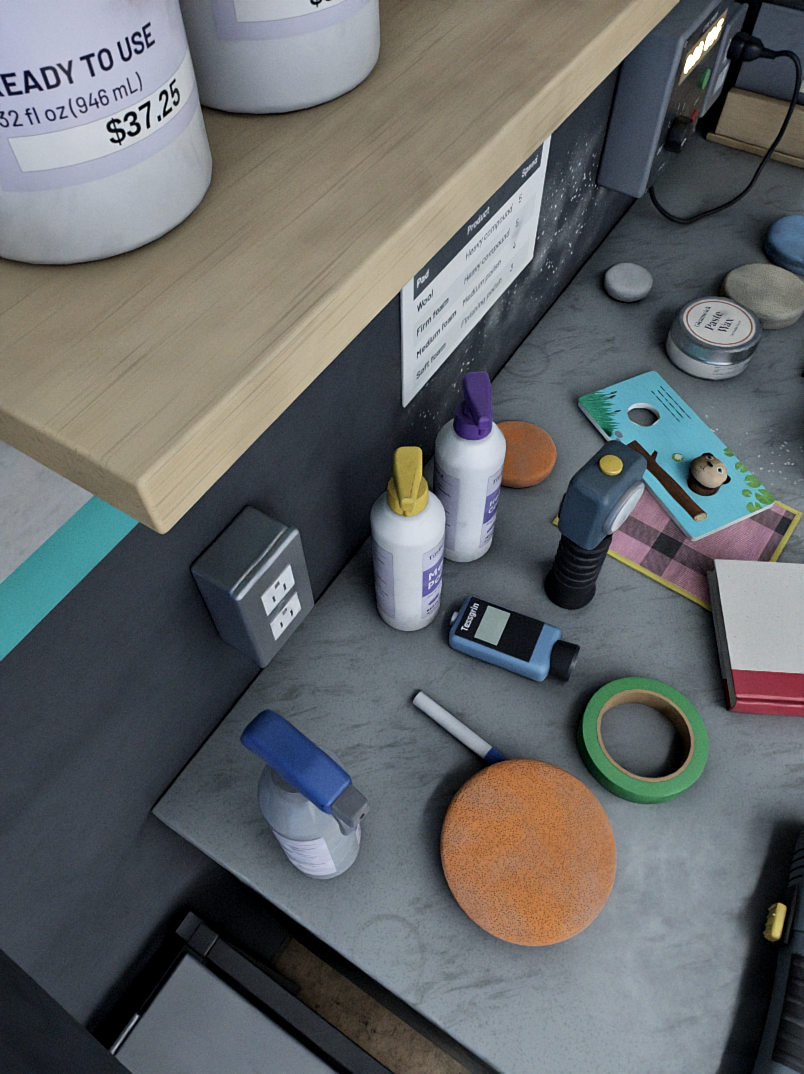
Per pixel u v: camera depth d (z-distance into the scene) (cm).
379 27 27.8
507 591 77.1
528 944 57.9
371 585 77.8
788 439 87.1
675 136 87.1
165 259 22.4
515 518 81.9
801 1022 52.7
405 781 67.0
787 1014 53.2
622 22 30.5
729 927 60.3
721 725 69.2
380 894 62.1
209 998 74.6
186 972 75.9
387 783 66.9
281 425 56.1
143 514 19.2
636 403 89.2
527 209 77.2
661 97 81.7
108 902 67.7
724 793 65.9
